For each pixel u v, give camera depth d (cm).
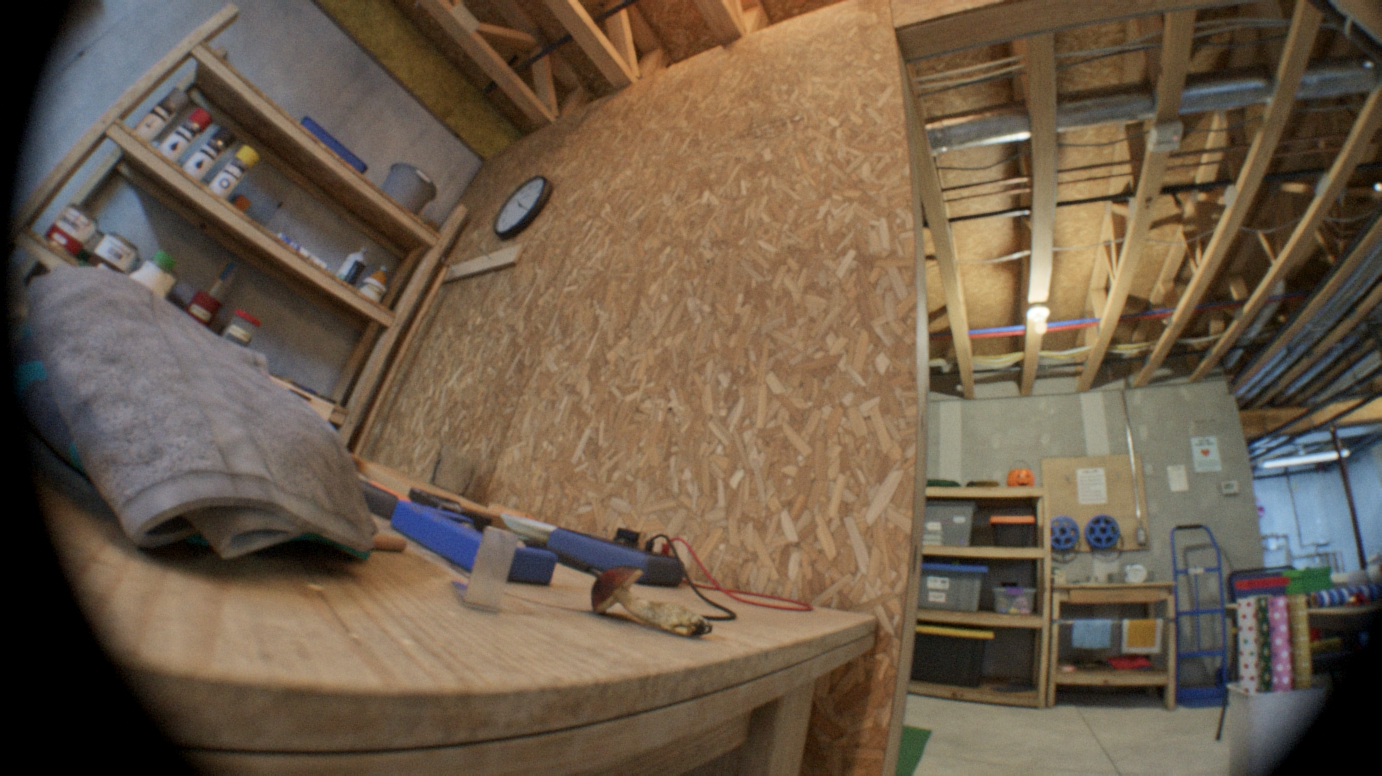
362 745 6.1
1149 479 267.1
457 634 11.9
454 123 209.5
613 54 160.0
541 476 79.4
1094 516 268.2
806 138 96.3
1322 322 190.1
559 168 155.2
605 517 68.0
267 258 124.3
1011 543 265.5
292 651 6.4
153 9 86.0
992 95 177.0
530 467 82.0
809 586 49.2
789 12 166.6
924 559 322.9
